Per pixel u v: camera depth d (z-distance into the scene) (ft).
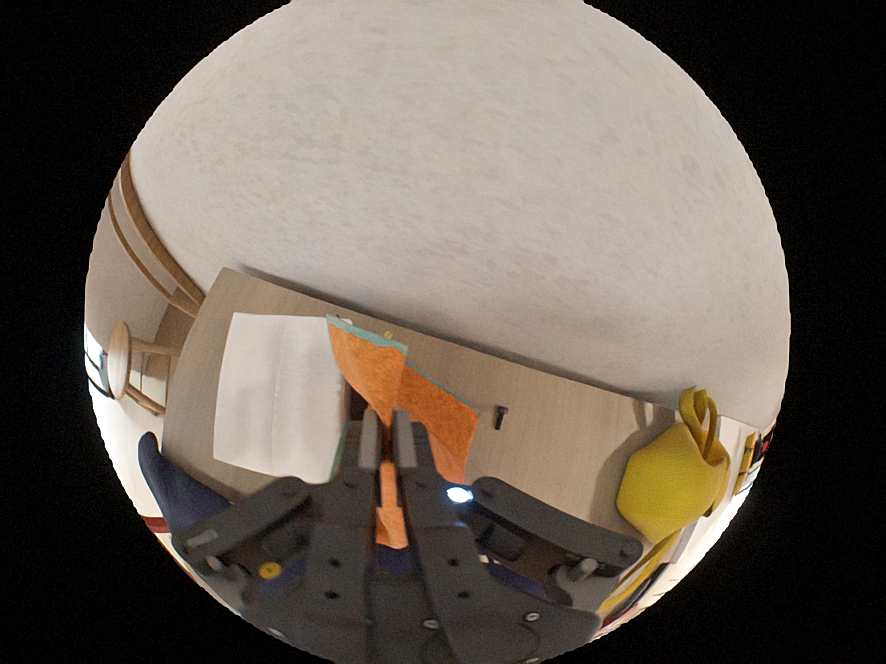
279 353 0.549
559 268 0.472
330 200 0.455
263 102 0.245
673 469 0.565
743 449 0.991
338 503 0.181
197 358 0.624
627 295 0.467
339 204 0.462
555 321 0.642
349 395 0.658
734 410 0.866
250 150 0.343
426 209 0.433
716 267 0.283
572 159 0.274
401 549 0.491
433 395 0.753
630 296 0.466
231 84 0.179
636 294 0.454
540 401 0.820
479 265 0.533
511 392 0.812
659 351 0.609
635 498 0.639
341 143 0.333
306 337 0.570
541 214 0.376
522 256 0.475
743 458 0.904
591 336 0.655
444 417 0.728
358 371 0.340
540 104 0.220
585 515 0.681
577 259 0.435
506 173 0.330
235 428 0.454
